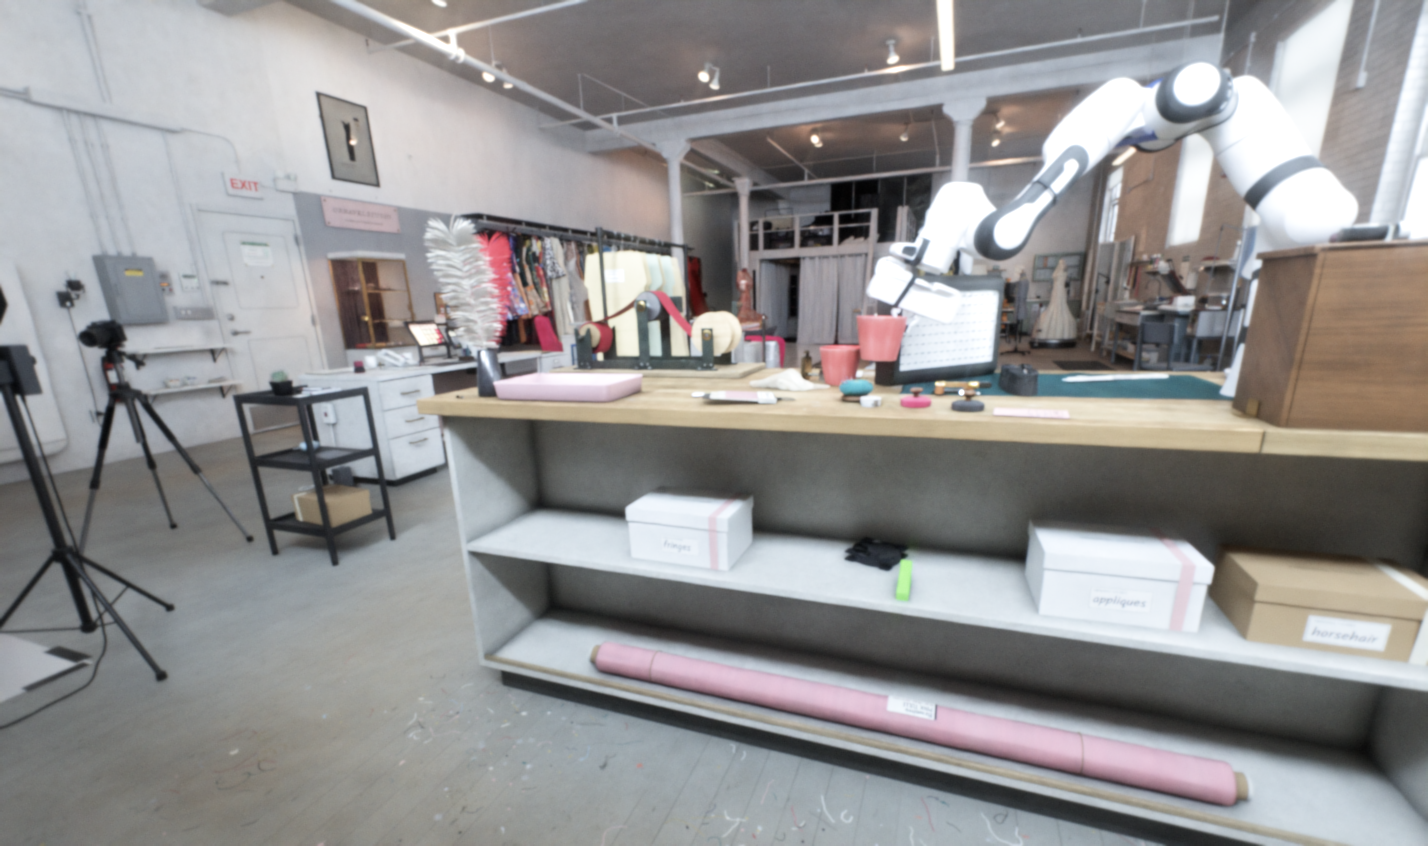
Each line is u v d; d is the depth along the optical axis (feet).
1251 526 4.398
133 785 5.121
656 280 11.752
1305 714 4.591
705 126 33.727
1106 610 3.992
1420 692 4.033
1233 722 4.786
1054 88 27.931
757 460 5.663
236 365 19.571
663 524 5.060
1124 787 4.259
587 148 36.541
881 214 55.077
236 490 13.702
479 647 6.035
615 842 4.424
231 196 19.099
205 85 18.242
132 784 5.132
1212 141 3.906
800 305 50.318
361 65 22.828
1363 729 4.481
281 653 7.042
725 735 5.410
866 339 4.466
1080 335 45.604
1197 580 3.763
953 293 4.383
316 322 21.880
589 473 6.396
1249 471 4.315
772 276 53.963
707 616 6.335
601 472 6.337
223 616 7.958
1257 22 22.297
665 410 4.434
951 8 13.215
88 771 5.297
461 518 5.653
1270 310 3.387
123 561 9.885
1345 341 3.027
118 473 15.583
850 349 5.109
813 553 5.242
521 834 4.517
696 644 6.212
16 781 5.210
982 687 5.386
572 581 6.878
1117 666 4.990
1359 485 4.113
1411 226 2.915
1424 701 3.995
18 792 5.087
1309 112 18.705
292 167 20.761
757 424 4.204
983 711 5.078
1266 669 4.605
